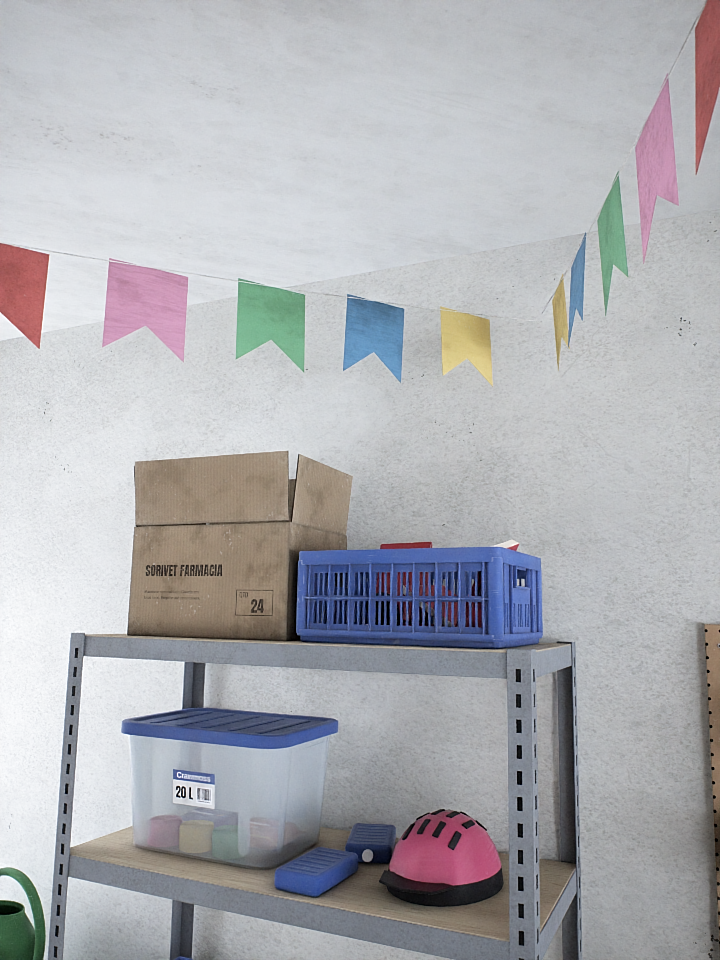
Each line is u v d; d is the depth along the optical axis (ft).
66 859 4.854
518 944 3.658
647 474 5.136
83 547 7.116
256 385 6.588
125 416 7.156
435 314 5.985
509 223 5.471
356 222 5.497
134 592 5.233
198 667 6.291
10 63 3.911
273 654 4.475
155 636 5.123
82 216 5.464
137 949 6.192
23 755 7.023
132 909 6.272
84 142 4.584
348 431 6.141
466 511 5.624
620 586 5.094
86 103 4.224
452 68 3.910
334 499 5.447
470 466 5.666
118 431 7.163
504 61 3.851
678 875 4.679
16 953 5.910
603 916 4.815
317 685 5.899
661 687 4.891
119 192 5.140
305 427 6.315
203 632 4.971
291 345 4.436
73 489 7.285
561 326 4.806
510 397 5.622
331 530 5.426
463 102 4.173
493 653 3.942
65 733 5.019
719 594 4.837
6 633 7.354
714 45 2.095
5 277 3.680
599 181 4.913
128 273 3.994
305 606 4.684
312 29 3.659
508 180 4.924
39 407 7.656
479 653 3.973
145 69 3.949
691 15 3.519
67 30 3.680
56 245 5.911
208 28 3.661
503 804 5.182
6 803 7.018
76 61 3.894
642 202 2.896
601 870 4.864
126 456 7.073
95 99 4.190
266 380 6.553
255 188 5.070
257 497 4.959
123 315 3.947
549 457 5.432
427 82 4.018
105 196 5.192
